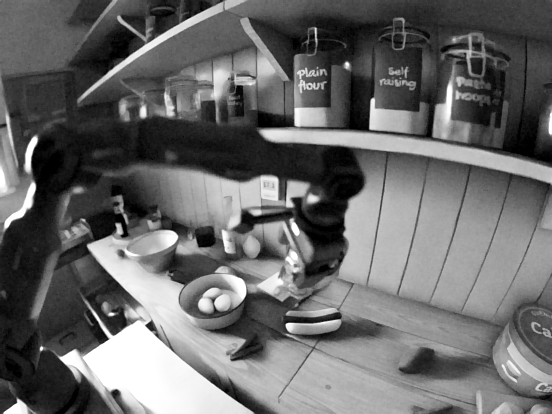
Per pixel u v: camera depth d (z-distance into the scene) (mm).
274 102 648
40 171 151
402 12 331
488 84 227
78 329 1157
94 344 1121
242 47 602
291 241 342
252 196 835
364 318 604
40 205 174
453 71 247
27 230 171
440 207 523
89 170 193
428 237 566
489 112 245
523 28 237
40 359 233
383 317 601
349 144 351
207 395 475
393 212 595
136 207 1442
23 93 624
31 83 639
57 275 1169
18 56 635
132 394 417
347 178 233
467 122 260
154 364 536
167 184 1113
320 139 372
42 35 694
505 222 443
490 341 477
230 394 640
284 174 239
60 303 1199
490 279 505
